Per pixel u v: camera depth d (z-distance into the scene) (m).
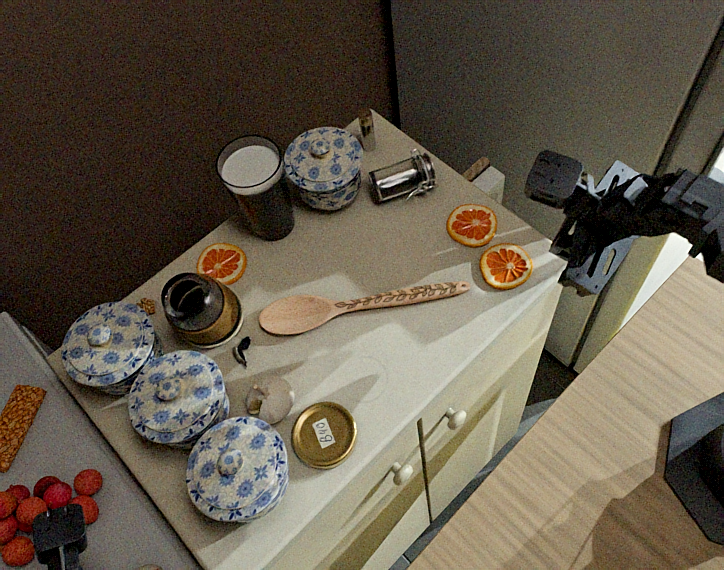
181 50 1.091
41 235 1.127
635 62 0.959
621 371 0.999
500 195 1.184
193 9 1.060
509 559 0.893
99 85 1.028
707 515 0.891
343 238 0.998
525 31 1.081
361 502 0.970
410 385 0.880
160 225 1.305
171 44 1.071
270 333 0.935
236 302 0.913
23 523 0.867
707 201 0.611
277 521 0.815
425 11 1.242
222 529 0.817
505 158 1.359
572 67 1.055
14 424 0.977
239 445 0.770
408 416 0.861
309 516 0.815
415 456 1.037
